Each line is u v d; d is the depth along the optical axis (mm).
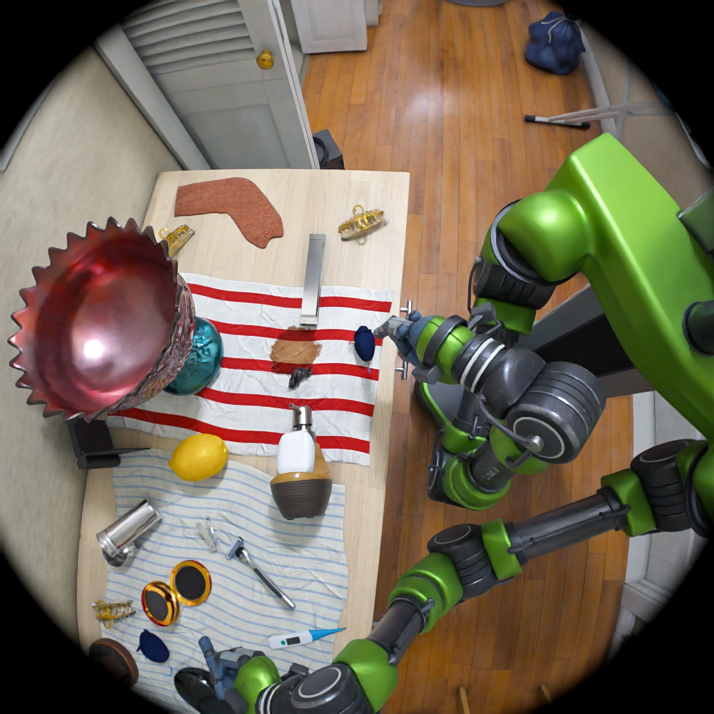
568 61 1627
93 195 573
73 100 481
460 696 1125
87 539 581
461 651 1204
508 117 1676
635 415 1328
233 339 637
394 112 1733
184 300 433
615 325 439
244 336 636
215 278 665
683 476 419
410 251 1560
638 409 1329
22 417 473
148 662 525
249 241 675
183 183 723
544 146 1623
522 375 320
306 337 626
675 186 1127
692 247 386
